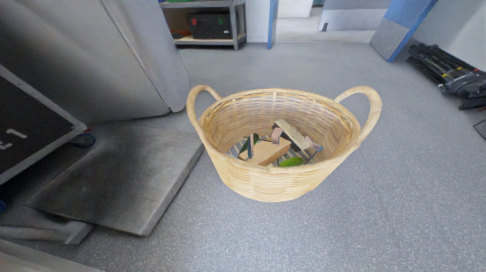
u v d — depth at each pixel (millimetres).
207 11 1989
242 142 820
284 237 506
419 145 763
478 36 1160
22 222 568
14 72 661
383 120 909
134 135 777
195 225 540
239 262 464
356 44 2016
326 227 522
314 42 2152
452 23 1383
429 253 463
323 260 460
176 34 2077
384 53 1604
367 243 486
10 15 525
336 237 501
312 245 488
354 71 1415
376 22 2431
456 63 1150
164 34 838
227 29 1862
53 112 630
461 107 932
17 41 581
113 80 756
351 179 645
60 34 585
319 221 536
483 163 678
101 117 920
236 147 771
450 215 535
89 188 574
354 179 645
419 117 917
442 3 1529
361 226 521
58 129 654
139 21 621
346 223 529
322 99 542
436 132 823
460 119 891
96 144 848
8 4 504
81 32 591
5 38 569
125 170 626
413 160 702
